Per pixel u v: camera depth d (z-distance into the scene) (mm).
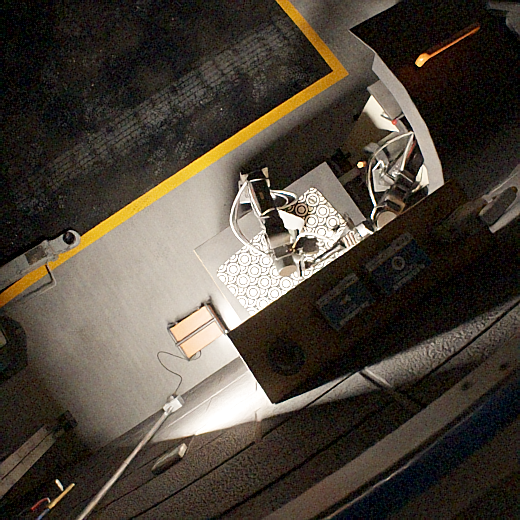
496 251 941
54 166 2701
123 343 2593
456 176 1131
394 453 359
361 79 2735
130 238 2652
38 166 2702
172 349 2587
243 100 2728
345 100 2722
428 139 1061
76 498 1328
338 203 1744
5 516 2102
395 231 986
